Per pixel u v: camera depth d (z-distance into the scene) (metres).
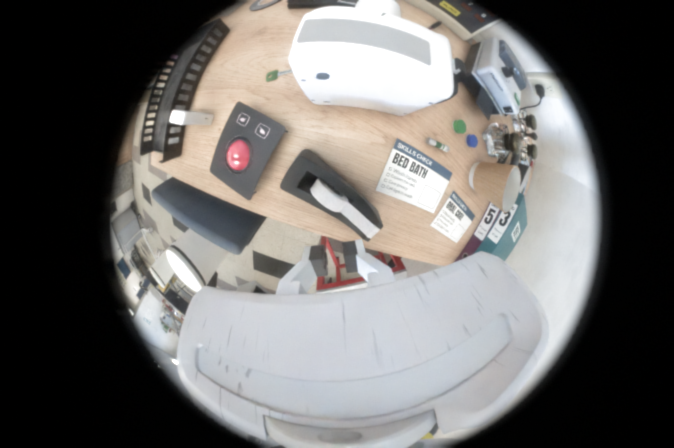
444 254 0.364
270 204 0.228
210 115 0.111
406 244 0.316
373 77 0.080
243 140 0.135
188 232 0.426
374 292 0.054
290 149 0.192
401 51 0.054
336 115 0.179
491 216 0.291
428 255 0.350
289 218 0.246
